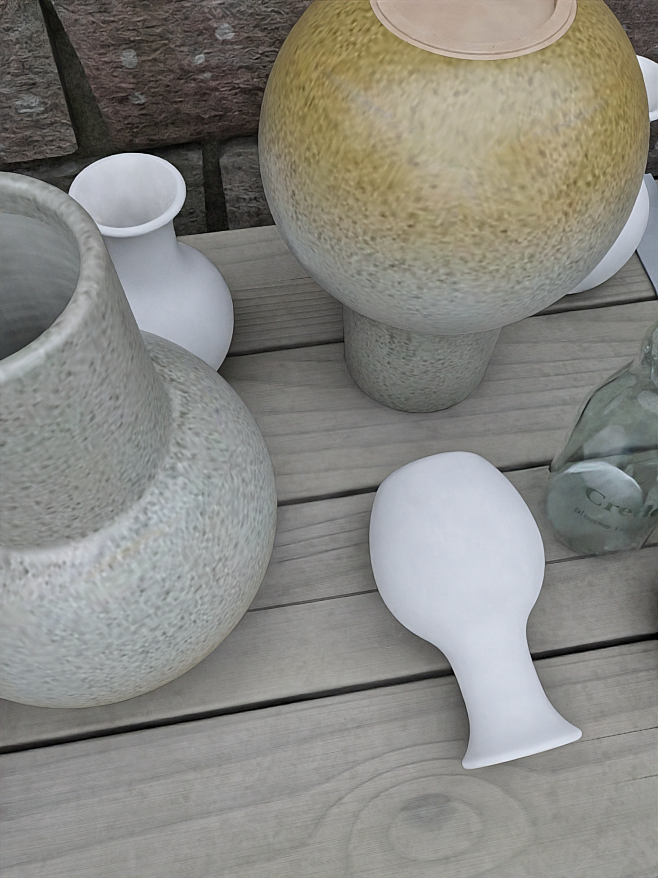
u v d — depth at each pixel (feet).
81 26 1.710
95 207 1.393
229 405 1.243
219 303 1.576
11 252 1.007
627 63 1.131
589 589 1.538
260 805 1.341
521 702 1.262
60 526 1.003
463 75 1.035
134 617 1.082
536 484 1.650
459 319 1.233
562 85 1.053
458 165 1.052
